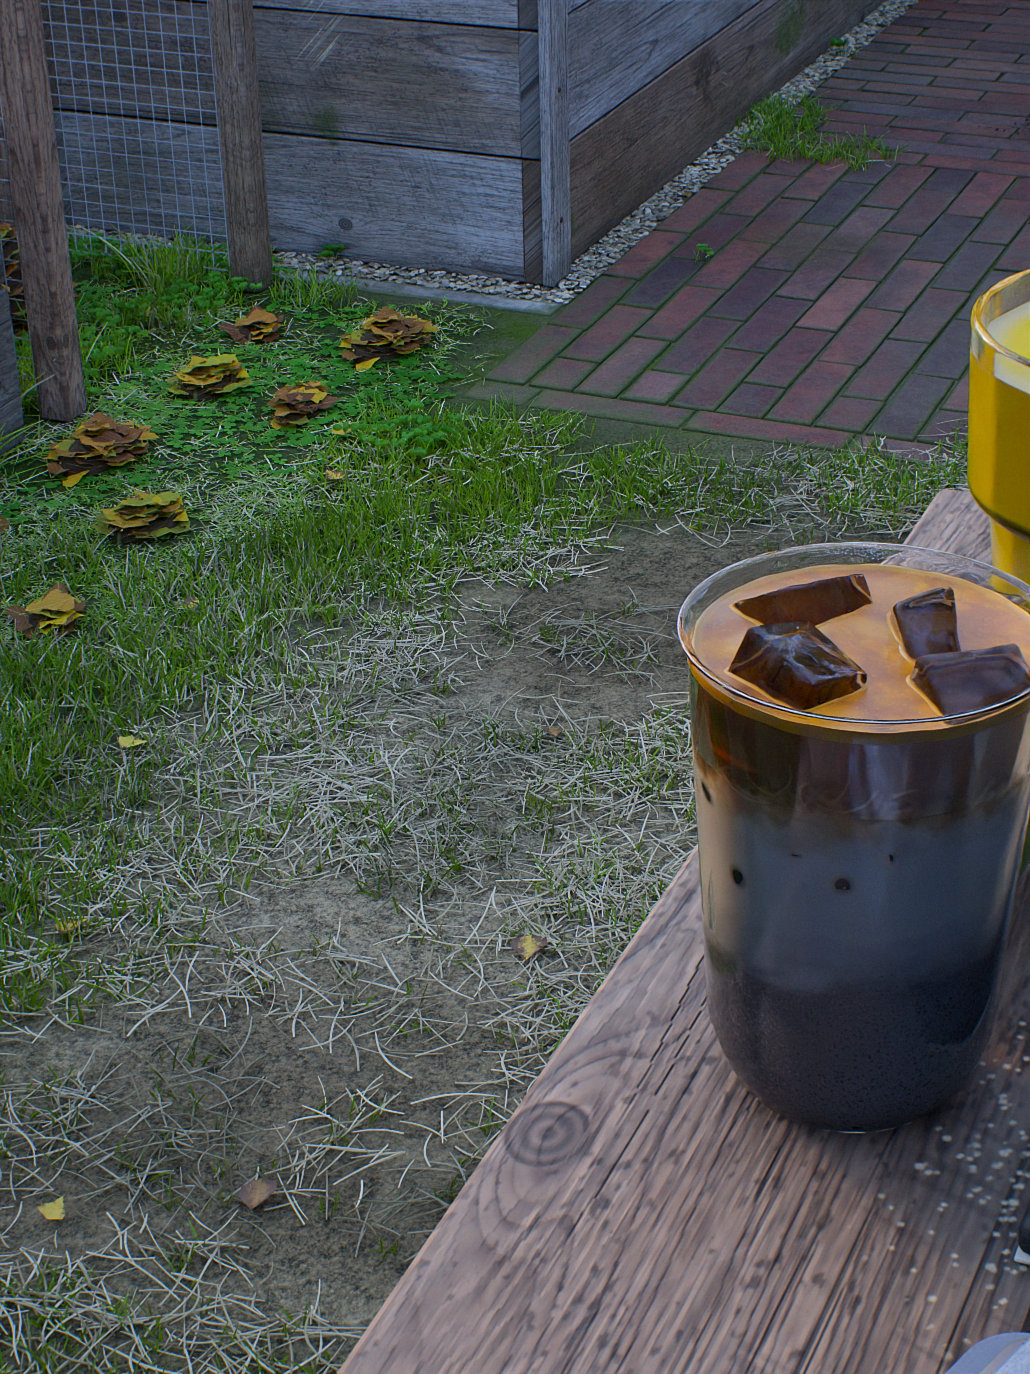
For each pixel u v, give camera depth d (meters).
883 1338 0.532
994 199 3.755
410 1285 0.550
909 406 3.073
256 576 2.675
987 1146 0.586
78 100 3.648
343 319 3.379
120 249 3.563
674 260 3.556
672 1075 0.612
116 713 2.416
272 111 3.525
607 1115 0.599
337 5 3.407
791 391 3.123
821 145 4.015
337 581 2.655
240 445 3.017
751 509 2.807
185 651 2.533
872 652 0.552
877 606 0.571
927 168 3.894
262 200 3.436
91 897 2.162
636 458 2.933
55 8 3.592
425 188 3.482
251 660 2.507
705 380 3.161
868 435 3.009
